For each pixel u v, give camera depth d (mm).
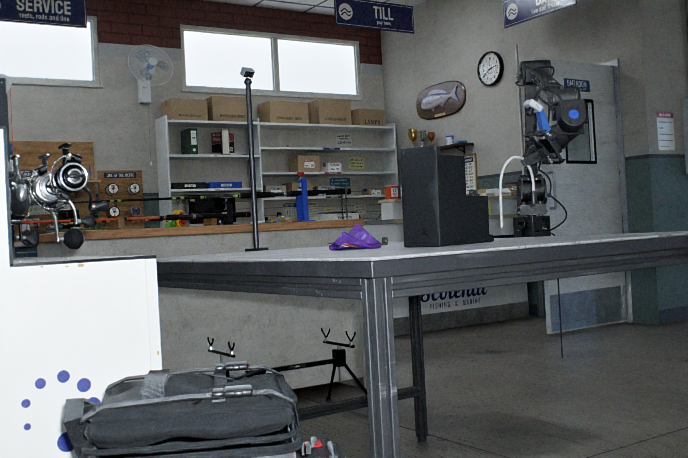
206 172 7788
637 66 6134
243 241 3900
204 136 7791
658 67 6184
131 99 7436
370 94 8885
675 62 6304
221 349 3816
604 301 6145
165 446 791
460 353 5245
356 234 2013
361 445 3104
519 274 1444
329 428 3406
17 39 6976
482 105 7630
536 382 4142
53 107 7054
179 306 3713
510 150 7338
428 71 8297
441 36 8098
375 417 1263
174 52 7679
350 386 4321
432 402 3807
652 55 6150
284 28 8335
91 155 7199
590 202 6099
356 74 8851
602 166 6198
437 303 6553
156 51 7582
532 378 4256
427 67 8309
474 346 5517
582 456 2786
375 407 1264
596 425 3197
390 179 8776
